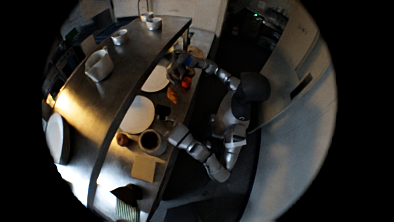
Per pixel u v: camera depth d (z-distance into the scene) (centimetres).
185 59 56.9
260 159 123.3
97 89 28.4
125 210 35.7
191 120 165.6
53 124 16.2
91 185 15.1
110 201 36.9
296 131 77.1
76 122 22.0
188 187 116.6
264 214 52.8
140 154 57.0
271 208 51.5
